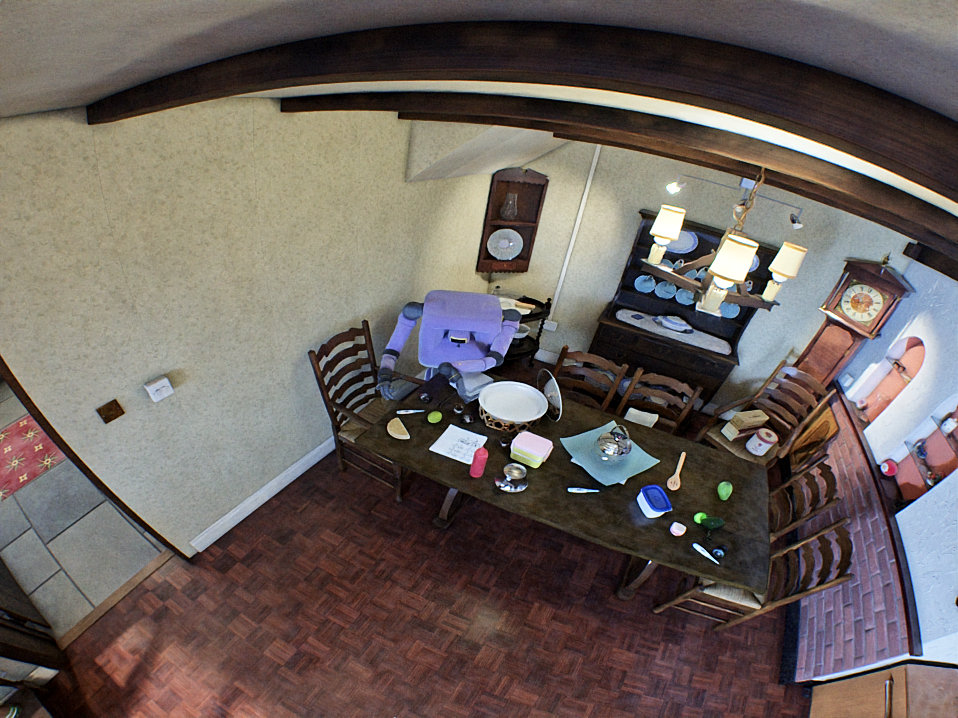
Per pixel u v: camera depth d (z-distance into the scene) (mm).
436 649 1467
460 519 2149
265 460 1933
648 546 1342
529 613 1681
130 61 306
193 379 1353
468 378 2047
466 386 1993
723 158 1185
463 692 1290
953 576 818
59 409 885
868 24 103
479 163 2144
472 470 1546
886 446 1659
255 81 403
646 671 1410
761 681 1299
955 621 679
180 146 883
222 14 214
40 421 832
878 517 1439
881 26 99
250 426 1742
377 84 780
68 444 938
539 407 1910
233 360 1500
